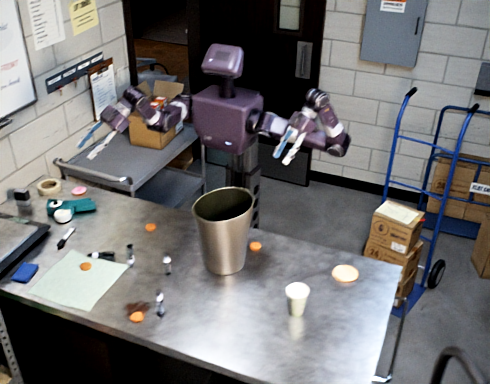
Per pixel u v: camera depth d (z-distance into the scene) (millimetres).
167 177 3571
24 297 2073
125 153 3099
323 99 2113
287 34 3853
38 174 2814
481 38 3501
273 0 3776
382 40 3639
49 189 2667
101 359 2416
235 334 1933
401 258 3112
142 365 2607
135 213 2550
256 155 2861
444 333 3139
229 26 4014
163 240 2381
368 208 4207
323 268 2241
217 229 2028
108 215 2533
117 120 2013
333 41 3881
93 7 2918
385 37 3621
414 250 3140
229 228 2041
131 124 3112
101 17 3004
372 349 1885
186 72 6621
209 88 2606
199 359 1845
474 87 3671
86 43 2936
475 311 3292
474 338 3111
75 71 2893
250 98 2512
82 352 2455
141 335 1922
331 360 1842
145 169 2951
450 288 3460
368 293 2120
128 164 2994
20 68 2516
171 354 1893
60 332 2448
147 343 1915
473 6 3425
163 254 2300
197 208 2126
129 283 2146
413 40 3563
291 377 1781
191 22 4183
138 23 7654
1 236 2264
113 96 3226
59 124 2878
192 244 2360
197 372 2578
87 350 2427
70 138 2989
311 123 2124
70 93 2906
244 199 2206
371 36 3653
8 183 2629
